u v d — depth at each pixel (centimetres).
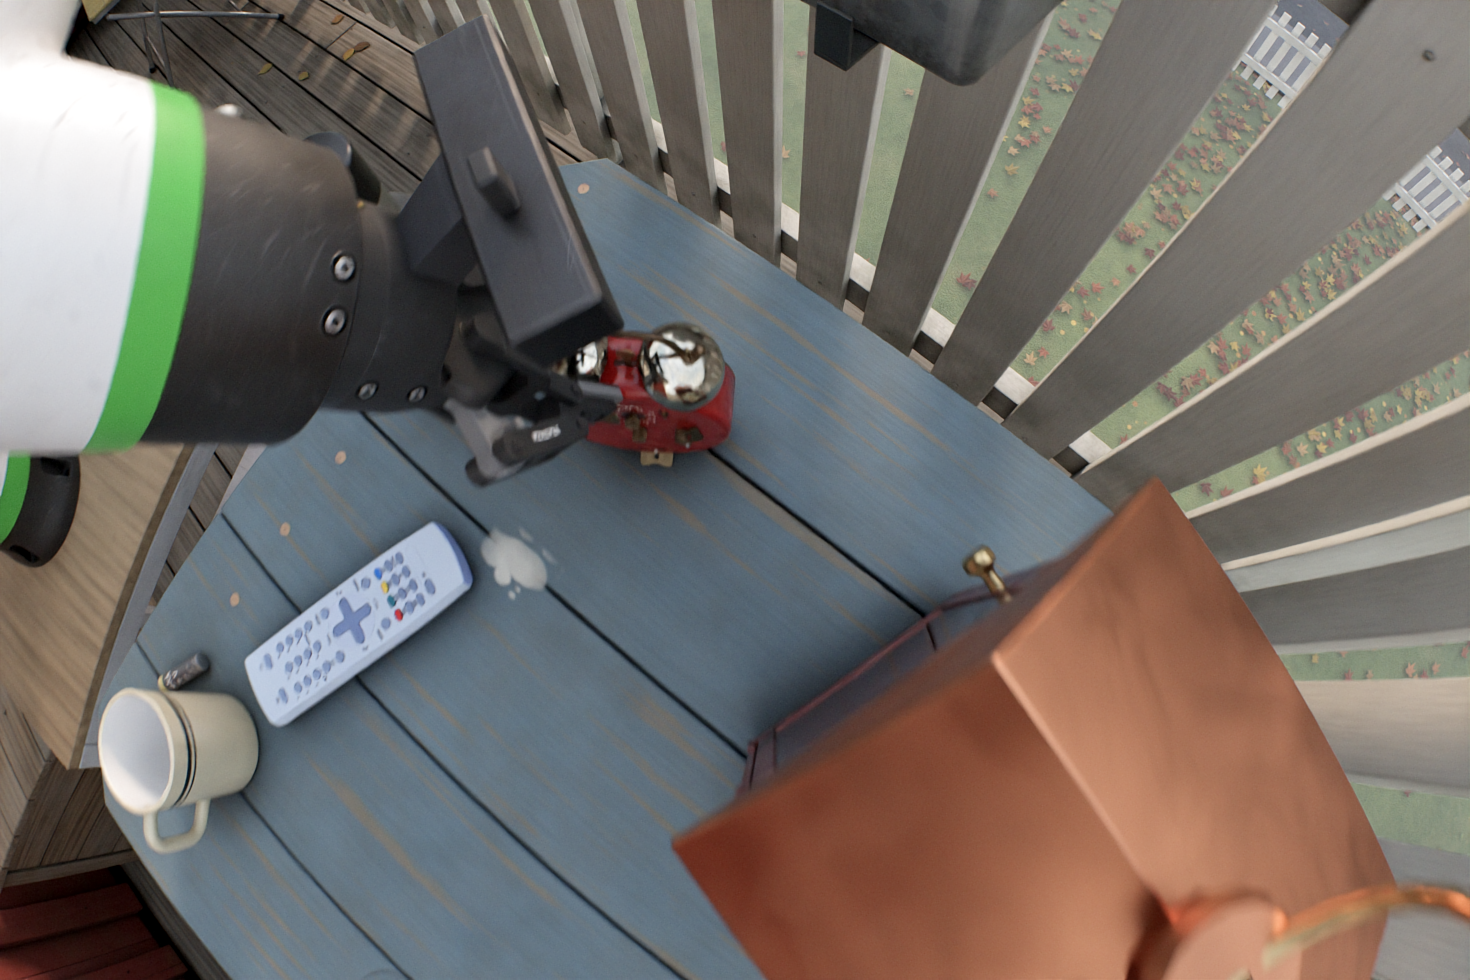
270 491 46.2
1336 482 59.0
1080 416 87.6
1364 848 15.9
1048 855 13.3
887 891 15.0
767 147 88.5
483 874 39.8
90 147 9.9
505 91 19.0
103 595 50.9
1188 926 11.0
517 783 41.1
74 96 9.5
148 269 11.8
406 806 40.9
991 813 13.8
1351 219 38.6
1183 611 17.0
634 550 44.4
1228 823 14.0
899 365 46.8
